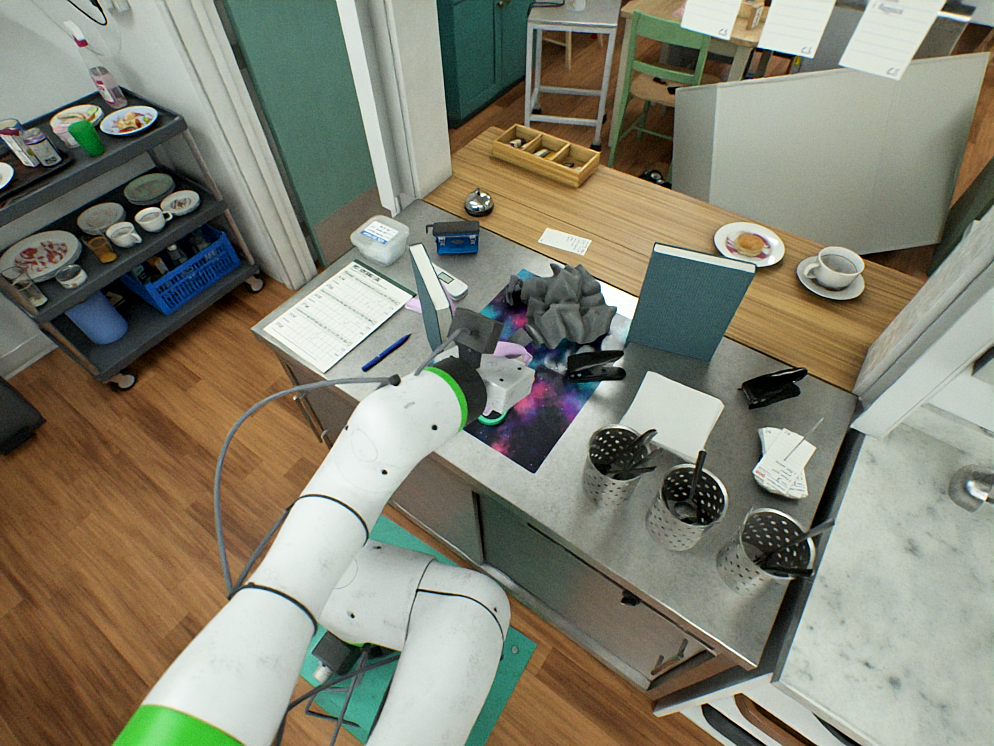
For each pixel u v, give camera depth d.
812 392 1.099
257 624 0.530
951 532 0.921
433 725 0.544
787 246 1.366
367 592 0.738
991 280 0.806
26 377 2.312
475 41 3.124
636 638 1.235
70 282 1.897
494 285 1.309
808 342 1.178
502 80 3.504
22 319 2.254
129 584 1.779
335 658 0.852
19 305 1.841
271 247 2.379
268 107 2.016
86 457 2.070
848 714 0.769
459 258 1.370
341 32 2.106
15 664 1.644
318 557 0.609
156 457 2.062
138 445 2.096
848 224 2.334
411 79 1.276
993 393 0.925
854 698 0.780
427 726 0.540
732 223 1.398
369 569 0.755
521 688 1.572
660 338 1.147
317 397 1.411
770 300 1.256
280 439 2.096
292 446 2.076
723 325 1.058
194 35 1.711
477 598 0.726
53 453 2.084
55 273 1.920
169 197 2.181
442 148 1.494
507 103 3.613
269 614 0.542
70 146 1.828
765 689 1.028
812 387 1.107
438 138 1.459
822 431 1.045
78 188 2.200
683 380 1.125
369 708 0.869
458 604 0.705
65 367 2.340
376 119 1.274
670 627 1.054
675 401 1.079
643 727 1.508
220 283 2.409
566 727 1.512
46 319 1.837
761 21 2.540
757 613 0.852
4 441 2.053
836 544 0.914
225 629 0.522
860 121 2.151
